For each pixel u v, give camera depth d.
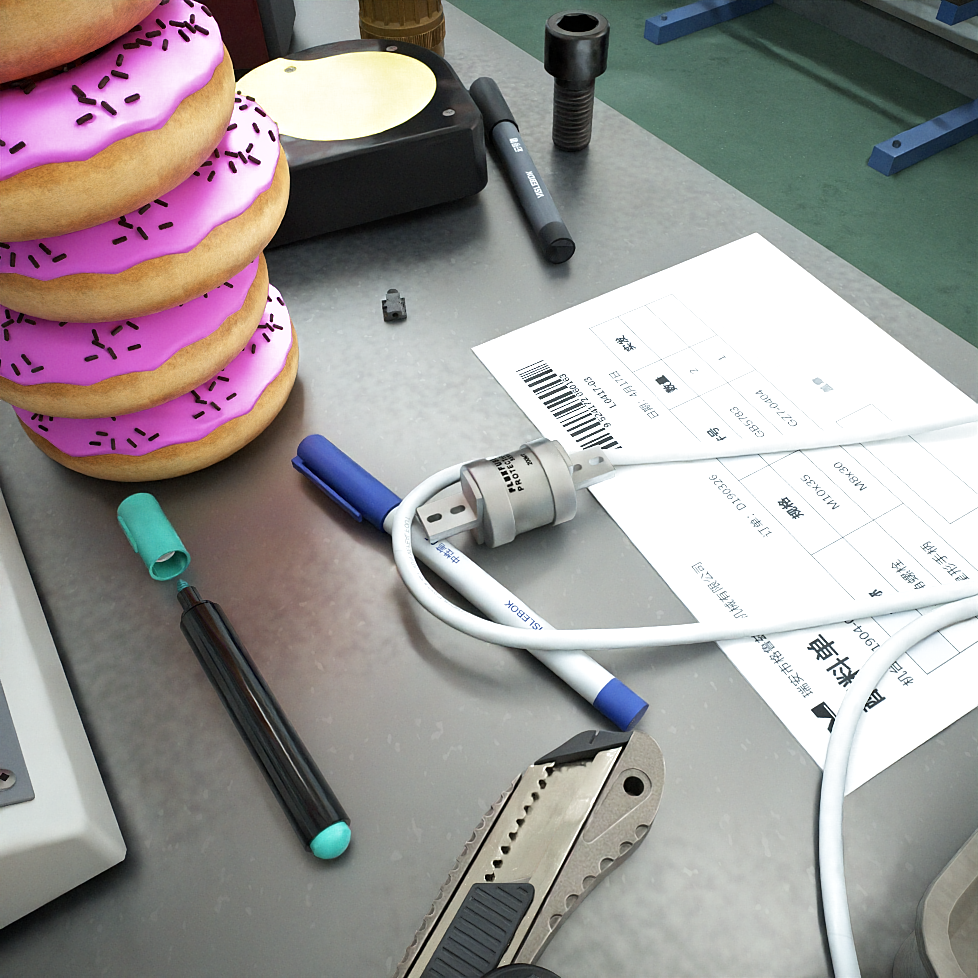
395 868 0.232
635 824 0.225
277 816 0.241
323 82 0.414
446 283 0.381
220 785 0.247
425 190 0.399
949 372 0.340
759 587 0.281
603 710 0.251
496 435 0.326
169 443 0.293
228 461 0.321
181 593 0.275
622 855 0.223
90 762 0.239
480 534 0.288
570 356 0.349
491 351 0.352
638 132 0.453
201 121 0.222
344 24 0.540
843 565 0.285
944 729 0.251
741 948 0.218
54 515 0.308
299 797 0.231
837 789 0.235
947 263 1.798
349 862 0.233
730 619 0.268
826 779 0.238
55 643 0.276
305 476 0.309
